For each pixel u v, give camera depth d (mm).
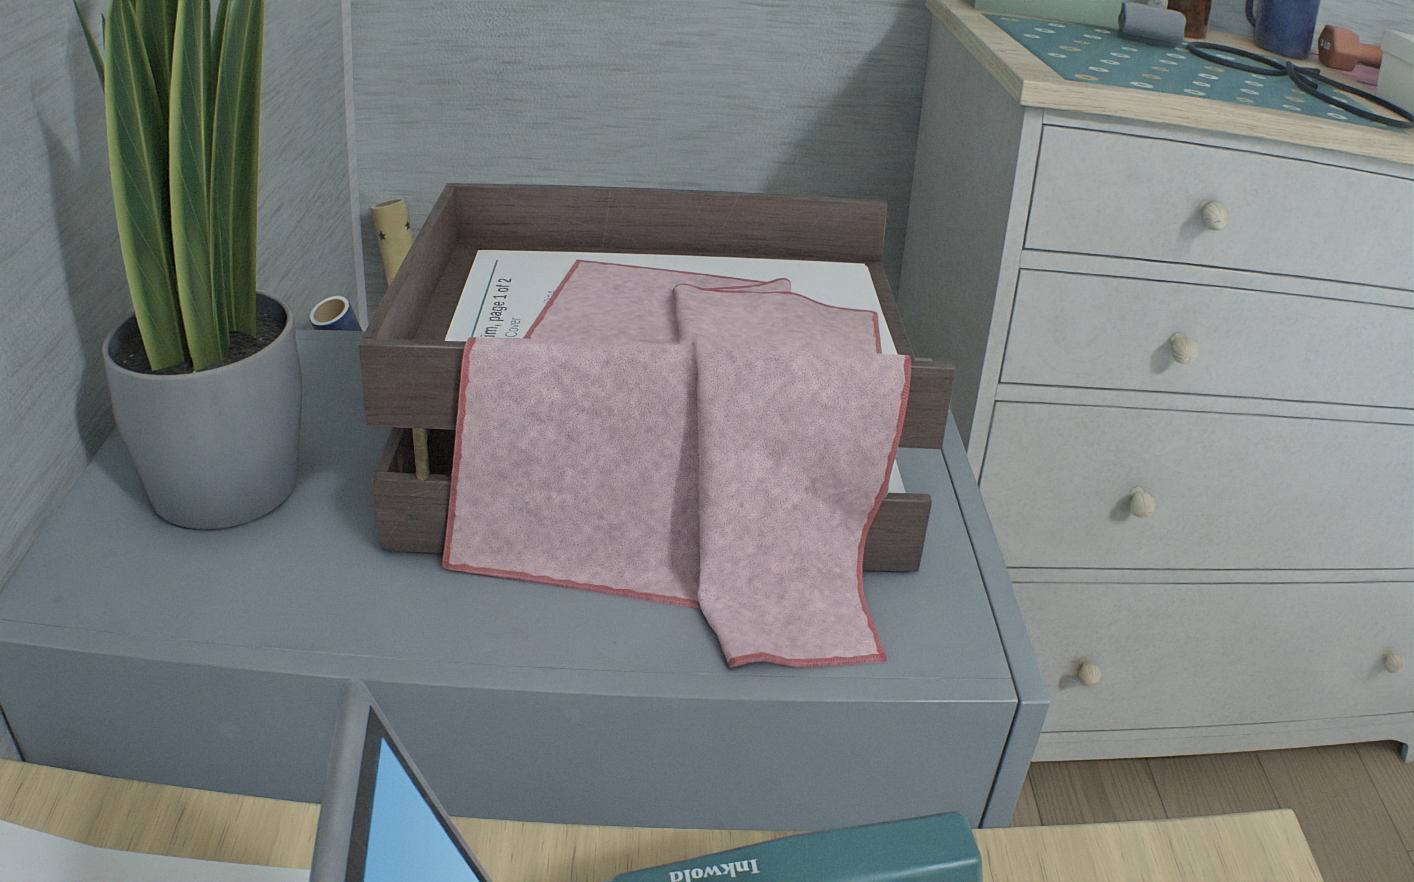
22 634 591
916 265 1463
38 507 697
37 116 654
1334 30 1243
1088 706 1383
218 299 646
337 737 219
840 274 828
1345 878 1310
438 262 782
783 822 655
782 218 841
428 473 657
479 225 840
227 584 649
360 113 1449
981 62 1109
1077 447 1185
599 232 845
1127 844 473
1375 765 1486
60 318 718
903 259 1547
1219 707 1396
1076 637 1322
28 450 682
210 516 681
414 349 612
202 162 590
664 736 616
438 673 603
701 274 807
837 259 857
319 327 1221
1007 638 656
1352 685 1390
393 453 678
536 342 614
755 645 624
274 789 642
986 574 707
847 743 621
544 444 640
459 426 632
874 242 852
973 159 1182
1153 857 466
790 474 641
